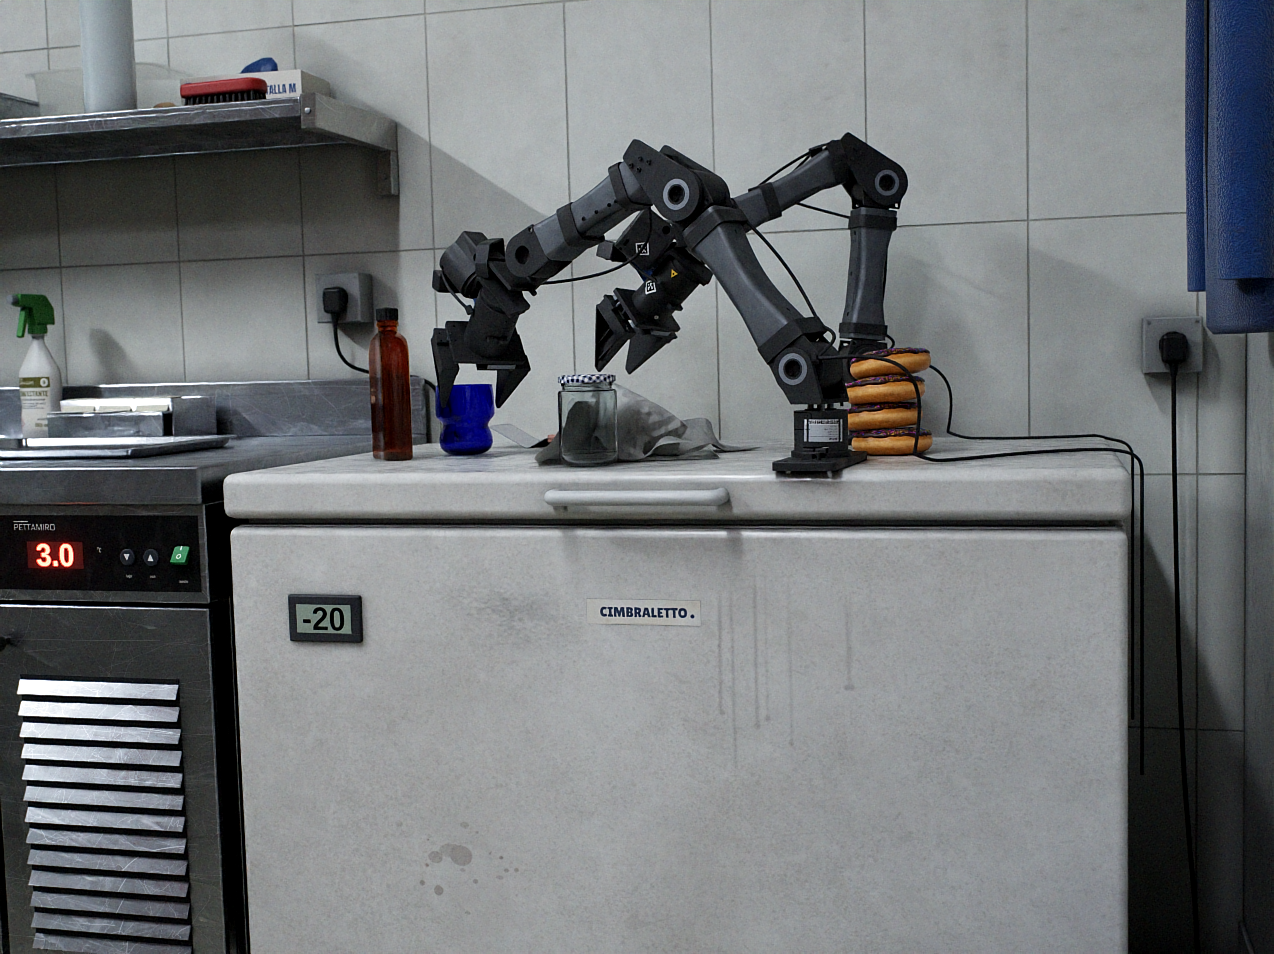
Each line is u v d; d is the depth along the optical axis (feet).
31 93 9.116
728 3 7.979
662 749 5.866
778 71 7.939
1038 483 5.393
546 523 5.982
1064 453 6.160
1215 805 7.676
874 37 7.796
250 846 6.379
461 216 8.466
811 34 7.879
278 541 6.224
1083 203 7.598
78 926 6.607
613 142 8.202
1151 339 7.398
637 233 6.967
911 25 7.743
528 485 5.897
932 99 7.747
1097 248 7.598
